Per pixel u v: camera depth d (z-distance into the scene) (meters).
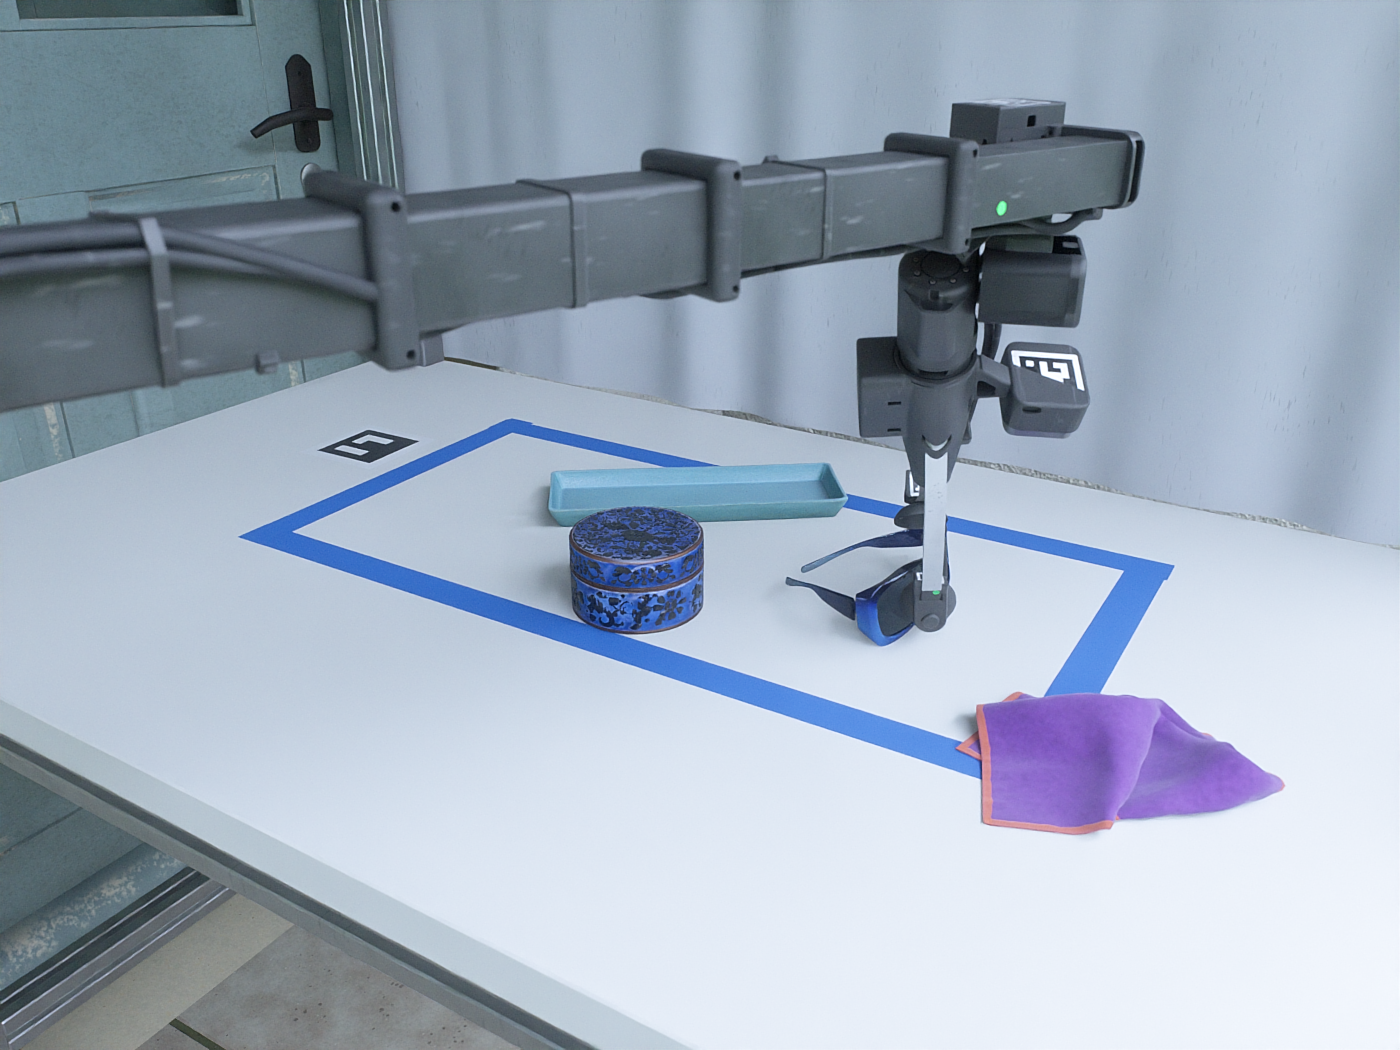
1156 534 1.007
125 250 0.302
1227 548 0.982
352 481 1.117
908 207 0.490
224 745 0.724
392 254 0.349
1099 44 0.978
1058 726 0.702
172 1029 1.451
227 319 0.332
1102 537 1.002
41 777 0.808
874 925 0.584
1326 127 0.912
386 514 1.046
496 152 1.344
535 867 0.623
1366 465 0.972
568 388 1.381
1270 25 0.902
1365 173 0.911
